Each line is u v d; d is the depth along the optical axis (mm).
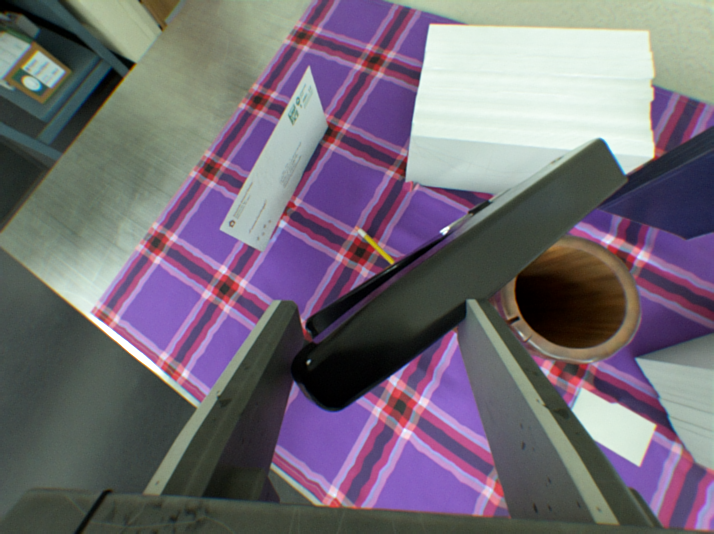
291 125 340
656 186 282
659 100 372
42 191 474
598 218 348
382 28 457
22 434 1225
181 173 446
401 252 371
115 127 485
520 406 54
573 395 309
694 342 298
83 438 1186
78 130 1578
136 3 1282
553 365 317
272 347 72
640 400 301
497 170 317
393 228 375
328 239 388
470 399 321
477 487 303
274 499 54
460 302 86
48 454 1190
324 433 335
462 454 312
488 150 287
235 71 478
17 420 1242
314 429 337
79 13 1272
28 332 1333
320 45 466
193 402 364
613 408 302
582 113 270
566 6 365
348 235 386
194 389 366
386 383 338
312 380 72
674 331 312
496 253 92
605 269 157
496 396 65
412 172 357
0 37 1250
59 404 1234
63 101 1352
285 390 80
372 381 76
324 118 410
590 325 168
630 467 290
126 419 1180
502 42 298
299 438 337
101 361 1253
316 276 379
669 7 319
